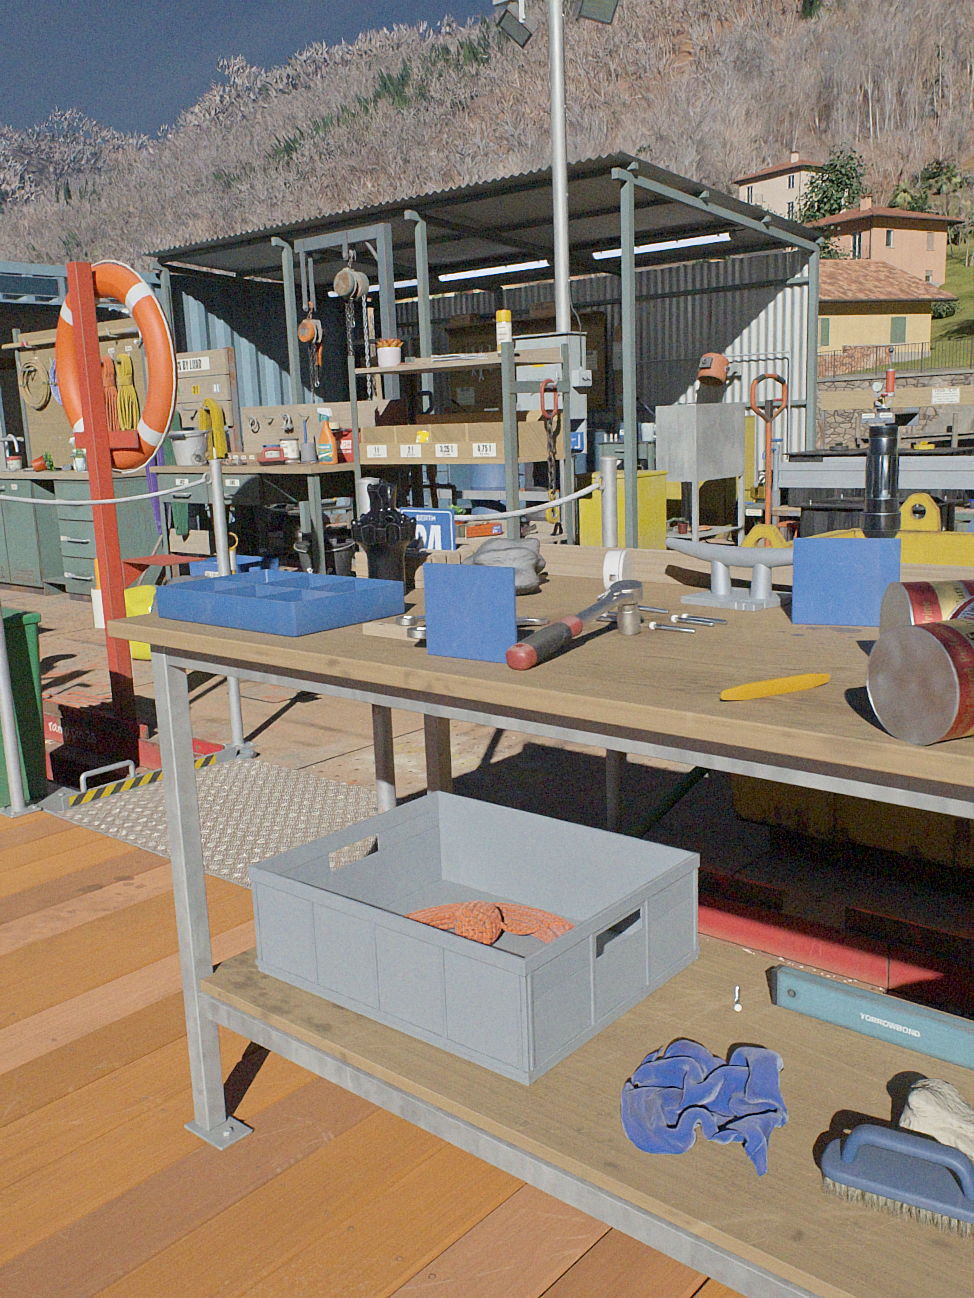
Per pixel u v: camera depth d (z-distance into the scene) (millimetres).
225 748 3860
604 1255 1489
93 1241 1551
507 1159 1337
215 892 2688
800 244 8831
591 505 7784
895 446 1406
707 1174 1245
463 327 11378
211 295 10842
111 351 7185
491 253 9859
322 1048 1551
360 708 4345
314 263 10225
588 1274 1457
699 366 9466
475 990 1446
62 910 2622
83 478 6994
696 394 9983
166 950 2399
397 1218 1571
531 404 7103
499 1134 1349
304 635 1457
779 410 6634
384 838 1922
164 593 1612
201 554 7339
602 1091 1404
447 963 1470
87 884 2767
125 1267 1501
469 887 2004
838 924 2398
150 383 3852
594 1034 1522
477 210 8355
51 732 4440
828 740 935
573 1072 1446
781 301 9351
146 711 4427
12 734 3257
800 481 6191
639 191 7762
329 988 1637
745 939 2527
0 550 7885
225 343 10969
